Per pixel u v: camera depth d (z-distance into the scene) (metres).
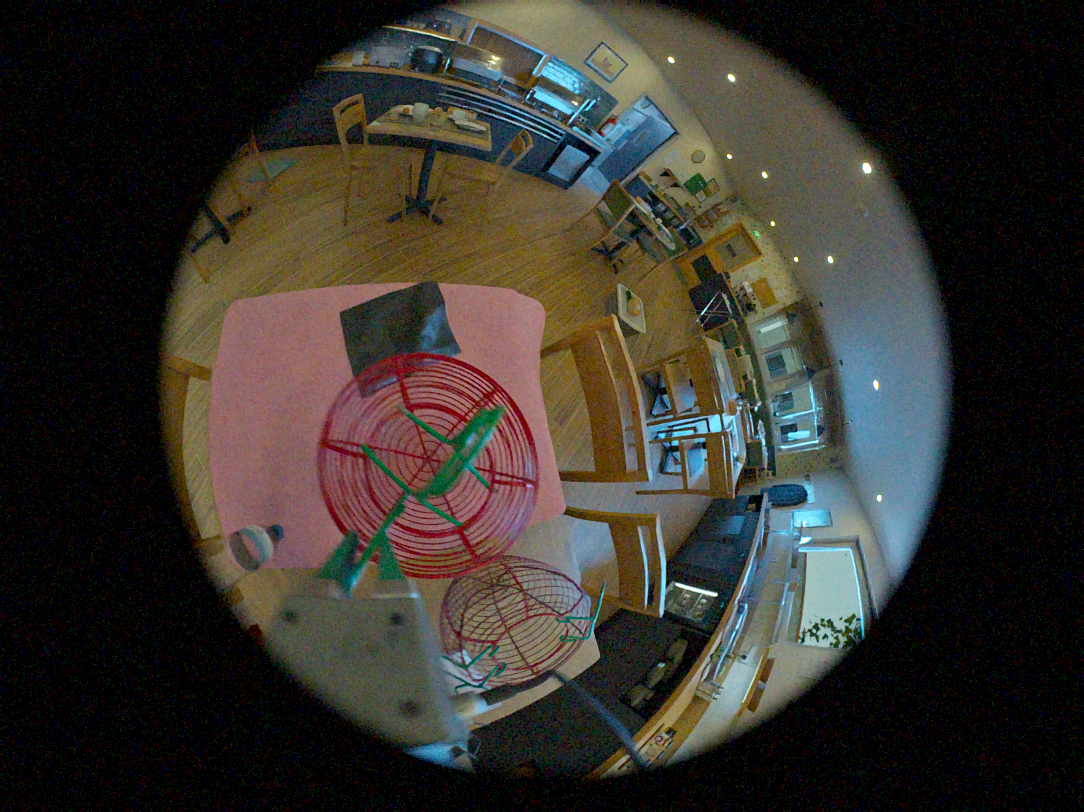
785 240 1.858
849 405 1.328
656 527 0.471
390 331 0.325
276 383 0.173
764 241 2.557
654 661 0.548
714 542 1.565
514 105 1.031
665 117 1.419
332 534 0.176
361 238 0.865
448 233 1.255
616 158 2.750
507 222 1.608
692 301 4.056
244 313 0.121
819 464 2.022
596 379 0.628
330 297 0.252
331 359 0.250
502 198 1.674
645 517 0.499
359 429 0.262
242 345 0.123
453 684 0.135
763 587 0.951
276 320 0.176
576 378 1.548
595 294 1.956
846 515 0.842
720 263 3.684
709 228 3.524
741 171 1.640
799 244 1.450
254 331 0.142
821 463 1.986
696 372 1.182
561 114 1.488
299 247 0.581
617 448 0.563
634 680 0.446
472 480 0.351
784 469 2.691
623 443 0.547
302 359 0.212
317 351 0.234
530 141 0.777
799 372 2.535
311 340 0.228
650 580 1.458
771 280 2.692
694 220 3.766
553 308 1.606
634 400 0.544
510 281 1.453
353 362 0.273
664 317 2.755
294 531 0.132
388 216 0.992
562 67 0.774
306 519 0.156
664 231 1.719
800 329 2.341
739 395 3.107
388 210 0.994
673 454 1.956
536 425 0.448
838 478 1.452
